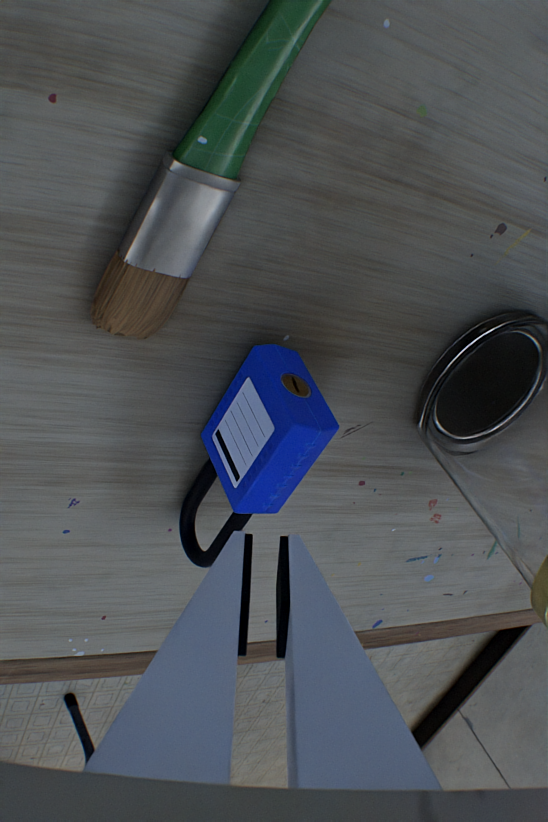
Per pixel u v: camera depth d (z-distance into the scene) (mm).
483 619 546
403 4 230
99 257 250
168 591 376
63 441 292
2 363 259
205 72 222
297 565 199
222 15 211
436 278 318
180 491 336
